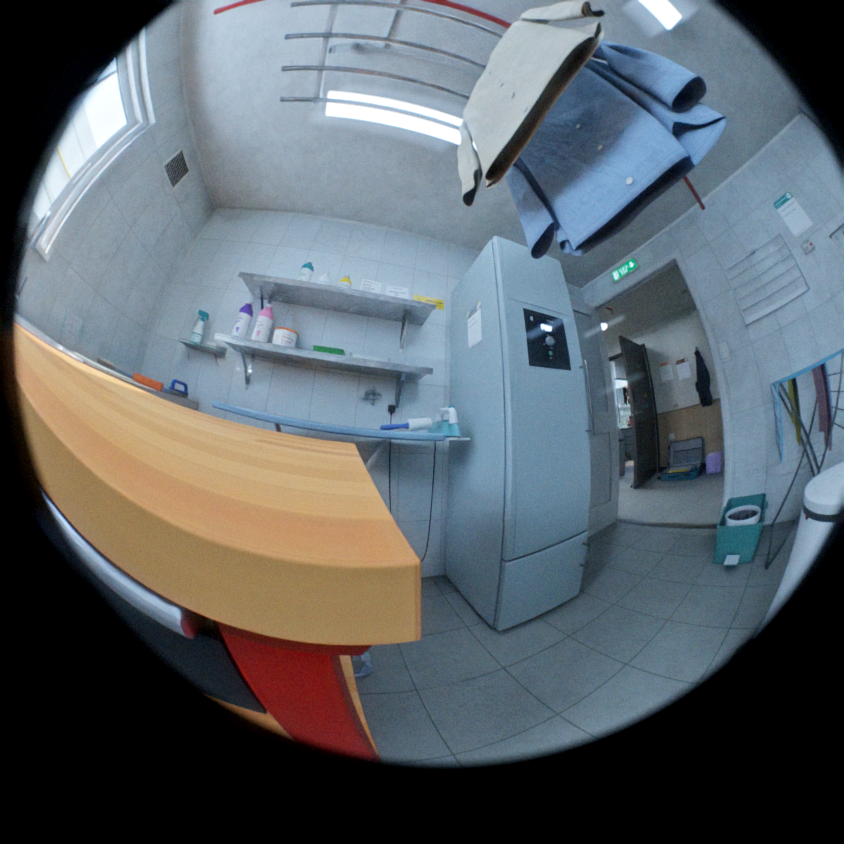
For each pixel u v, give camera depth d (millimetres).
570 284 2293
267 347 904
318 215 1539
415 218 1639
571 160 305
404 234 1748
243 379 1020
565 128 309
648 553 724
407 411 1302
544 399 887
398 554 61
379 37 352
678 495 1343
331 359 1000
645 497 1651
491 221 1643
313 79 630
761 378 591
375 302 1259
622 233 1552
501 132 288
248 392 1010
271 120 779
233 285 1149
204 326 998
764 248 544
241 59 346
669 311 2593
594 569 790
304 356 959
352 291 1149
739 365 769
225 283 1128
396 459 1183
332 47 377
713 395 1863
